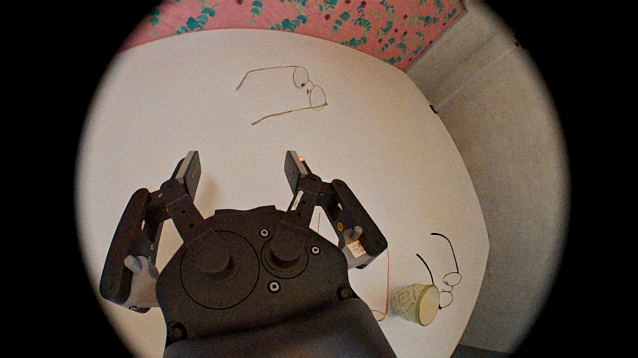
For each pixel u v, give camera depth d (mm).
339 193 98
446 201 408
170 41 187
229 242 53
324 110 296
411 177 348
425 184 371
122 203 102
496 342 644
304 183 95
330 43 474
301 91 290
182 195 58
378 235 80
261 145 216
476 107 828
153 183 133
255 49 289
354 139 302
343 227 95
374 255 75
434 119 655
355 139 303
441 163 482
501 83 549
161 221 59
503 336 592
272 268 52
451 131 1116
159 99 157
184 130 170
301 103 277
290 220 65
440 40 542
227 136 198
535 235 522
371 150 313
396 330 204
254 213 68
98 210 75
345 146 284
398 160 346
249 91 238
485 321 871
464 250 393
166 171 145
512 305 620
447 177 471
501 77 525
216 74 220
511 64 397
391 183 306
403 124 432
